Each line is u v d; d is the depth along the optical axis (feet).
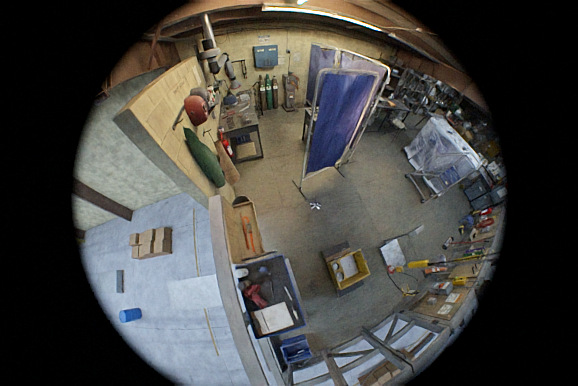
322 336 4.688
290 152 9.905
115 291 9.657
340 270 5.802
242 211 5.191
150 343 8.279
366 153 10.267
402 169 9.710
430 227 7.256
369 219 7.594
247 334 2.415
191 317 11.488
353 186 8.666
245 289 3.181
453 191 8.951
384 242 6.910
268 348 3.306
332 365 3.089
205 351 9.540
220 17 3.899
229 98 7.913
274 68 9.689
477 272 2.775
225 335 10.995
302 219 7.554
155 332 9.329
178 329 10.355
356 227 7.363
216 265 3.213
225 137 8.811
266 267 3.494
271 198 8.110
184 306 10.899
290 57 9.068
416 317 3.442
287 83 10.281
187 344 9.567
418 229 4.462
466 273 3.332
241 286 2.838
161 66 4.160
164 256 14.781
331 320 5.075
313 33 7.348
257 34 6.665
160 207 18.358
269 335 2.671
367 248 6.782
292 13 4.666
